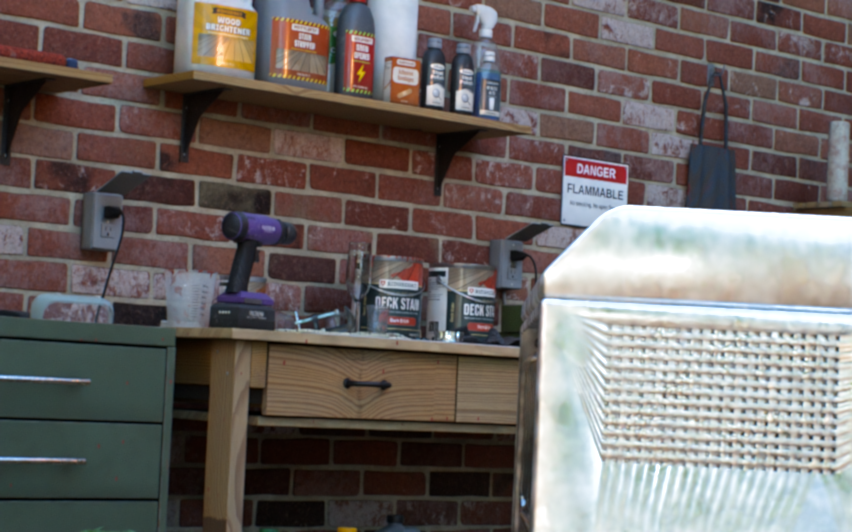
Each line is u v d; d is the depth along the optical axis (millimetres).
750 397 1907
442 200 4981
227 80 4303
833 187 5722
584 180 5286
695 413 1907
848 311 1927
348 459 4775
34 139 4245
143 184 4418
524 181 5156
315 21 4534
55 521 3631
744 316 1912
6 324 3575
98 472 3690
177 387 4148
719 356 1910
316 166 4724
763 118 5762
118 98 4380
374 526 4828
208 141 4529
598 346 1912
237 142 4581
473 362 4210
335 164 4767
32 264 4238
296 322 4342
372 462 4822
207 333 3850
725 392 1908
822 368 1908
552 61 5226
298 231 4689
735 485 1903
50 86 4183
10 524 3573
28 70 3974
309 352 3934
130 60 4400
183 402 4482
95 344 4018
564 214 5238
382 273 4524
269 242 3993
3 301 4194
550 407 1909
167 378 3791
